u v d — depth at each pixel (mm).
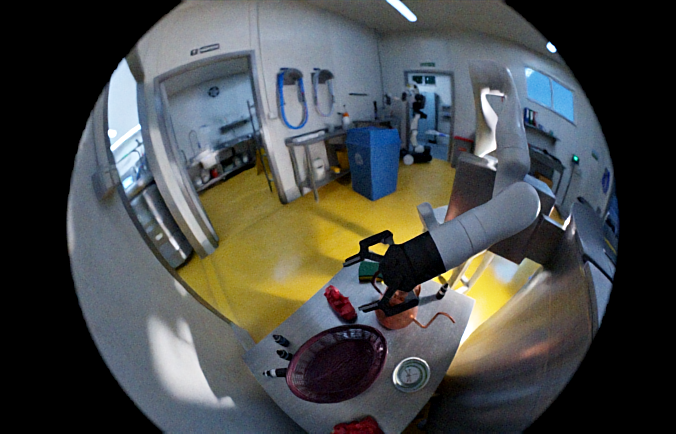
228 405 192
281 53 1253
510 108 150
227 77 2883
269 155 1842
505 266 1037
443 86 3712
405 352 341
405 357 330
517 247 301
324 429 185
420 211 227
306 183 2215
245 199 2634
